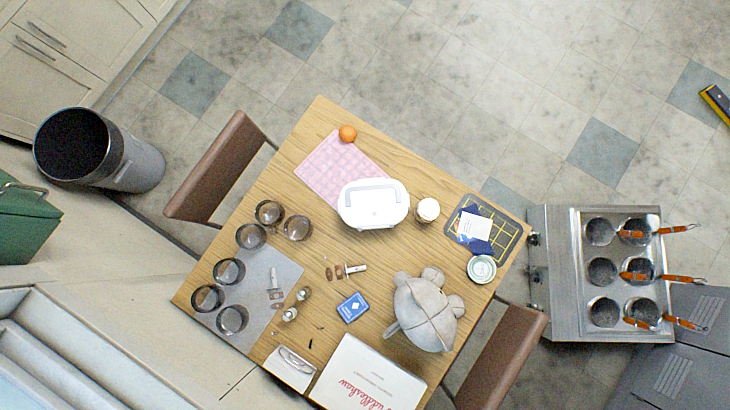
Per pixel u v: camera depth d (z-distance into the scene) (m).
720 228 2.084
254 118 2.209
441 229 1.364
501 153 2.161
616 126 2.178
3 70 1.614
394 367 1.228
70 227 1.405
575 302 1.798
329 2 2.317
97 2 1.788
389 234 1.363
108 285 1.183
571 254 1.833
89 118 1.810
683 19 2.275
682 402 1.573
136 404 0.889
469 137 2.178
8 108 1.717
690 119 2.180
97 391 0.874
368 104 2.214
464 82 2.229
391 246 1.356
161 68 2.264
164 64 2.268
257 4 2.321
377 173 1.392
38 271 1.001
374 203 1.267
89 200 1.815
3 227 0.896
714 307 1.696
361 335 1.311
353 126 1.425
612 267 1.816
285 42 2.280
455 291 1.330
